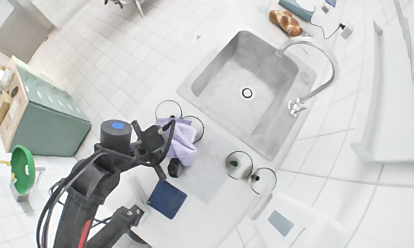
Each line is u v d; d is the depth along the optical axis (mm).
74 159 1468
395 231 75
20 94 691
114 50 1763
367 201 162
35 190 673
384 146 172
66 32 1912
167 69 1683
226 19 751
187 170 609
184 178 604
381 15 281
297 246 164
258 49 799
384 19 261
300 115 645
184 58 705
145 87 1648
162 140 305
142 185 601
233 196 588
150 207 584
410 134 116
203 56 705
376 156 183
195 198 590
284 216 244
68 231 175
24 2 1110
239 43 833
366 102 220
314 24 749
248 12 763
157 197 585
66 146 1301
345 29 548
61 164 1203
